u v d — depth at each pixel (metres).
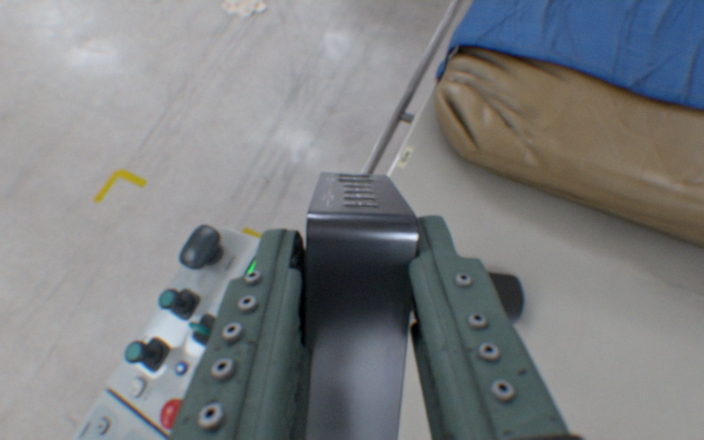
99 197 1.530
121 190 1.529
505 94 0.444
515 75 0.452
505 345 0.069
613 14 0.452
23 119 1.737
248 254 0.489
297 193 1.422
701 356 0.389
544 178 0.432
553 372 0.401
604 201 0.421
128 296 1.362
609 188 0.397
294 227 1.374
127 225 1.467
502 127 0.426
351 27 1.679
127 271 1.398
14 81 1.833
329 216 0.095
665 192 0.378
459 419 0.060
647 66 0.420
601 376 0.394
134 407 0.444
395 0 1.702
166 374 0.450
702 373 0.384
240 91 1.631
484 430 0.057
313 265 0.096
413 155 0.513
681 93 0.403
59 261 1.450
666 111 0.406
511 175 0.454
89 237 1.470
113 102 1.703
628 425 0.376
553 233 0.452
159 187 1.510
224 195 1.459
